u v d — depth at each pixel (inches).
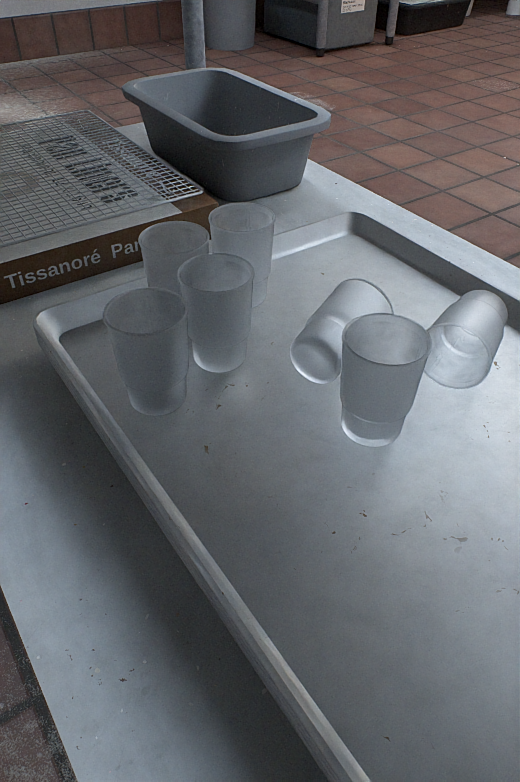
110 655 16.10
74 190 31.94
